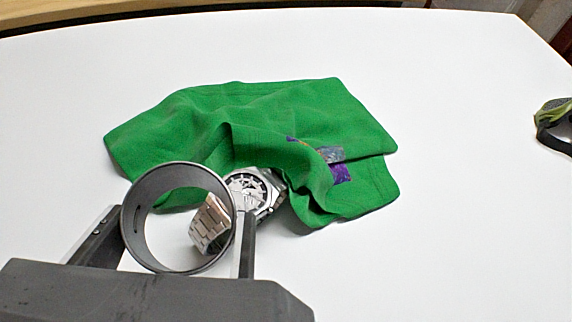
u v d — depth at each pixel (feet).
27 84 1.148
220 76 1.344
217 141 0.979
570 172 1.402
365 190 1.102
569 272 1.059
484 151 1.362
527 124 1.554
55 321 0.254
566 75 2.030
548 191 1.293
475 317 0.913
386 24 1.862
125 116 1.140
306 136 1.203
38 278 0.293
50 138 1.029
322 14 1.792
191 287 0.313
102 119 1.114
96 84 1.206
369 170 1.175
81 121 1.093
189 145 1.051
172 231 0.926
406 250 1.017
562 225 1.192
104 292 0.293
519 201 1.226
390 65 1.609
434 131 1.376
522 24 2.395
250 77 1.371
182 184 0.630
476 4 6.562
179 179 0.595
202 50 1.426
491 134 1.442
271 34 1.586
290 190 0.914
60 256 0.818
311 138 1.209
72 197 0.925
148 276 0.319
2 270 0.292
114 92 1.197
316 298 0.883
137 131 1.018
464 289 0.964
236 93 1.275
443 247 1.044
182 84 1.281
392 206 1.109
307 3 2.262
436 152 1.302
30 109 1.082
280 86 1.355
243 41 1.514
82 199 0.928
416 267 0.987
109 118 1.122
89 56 1.292
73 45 1.318
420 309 0.907
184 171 0.553
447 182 1.217
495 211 1.173
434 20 2.034
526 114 1.607
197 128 1.052
